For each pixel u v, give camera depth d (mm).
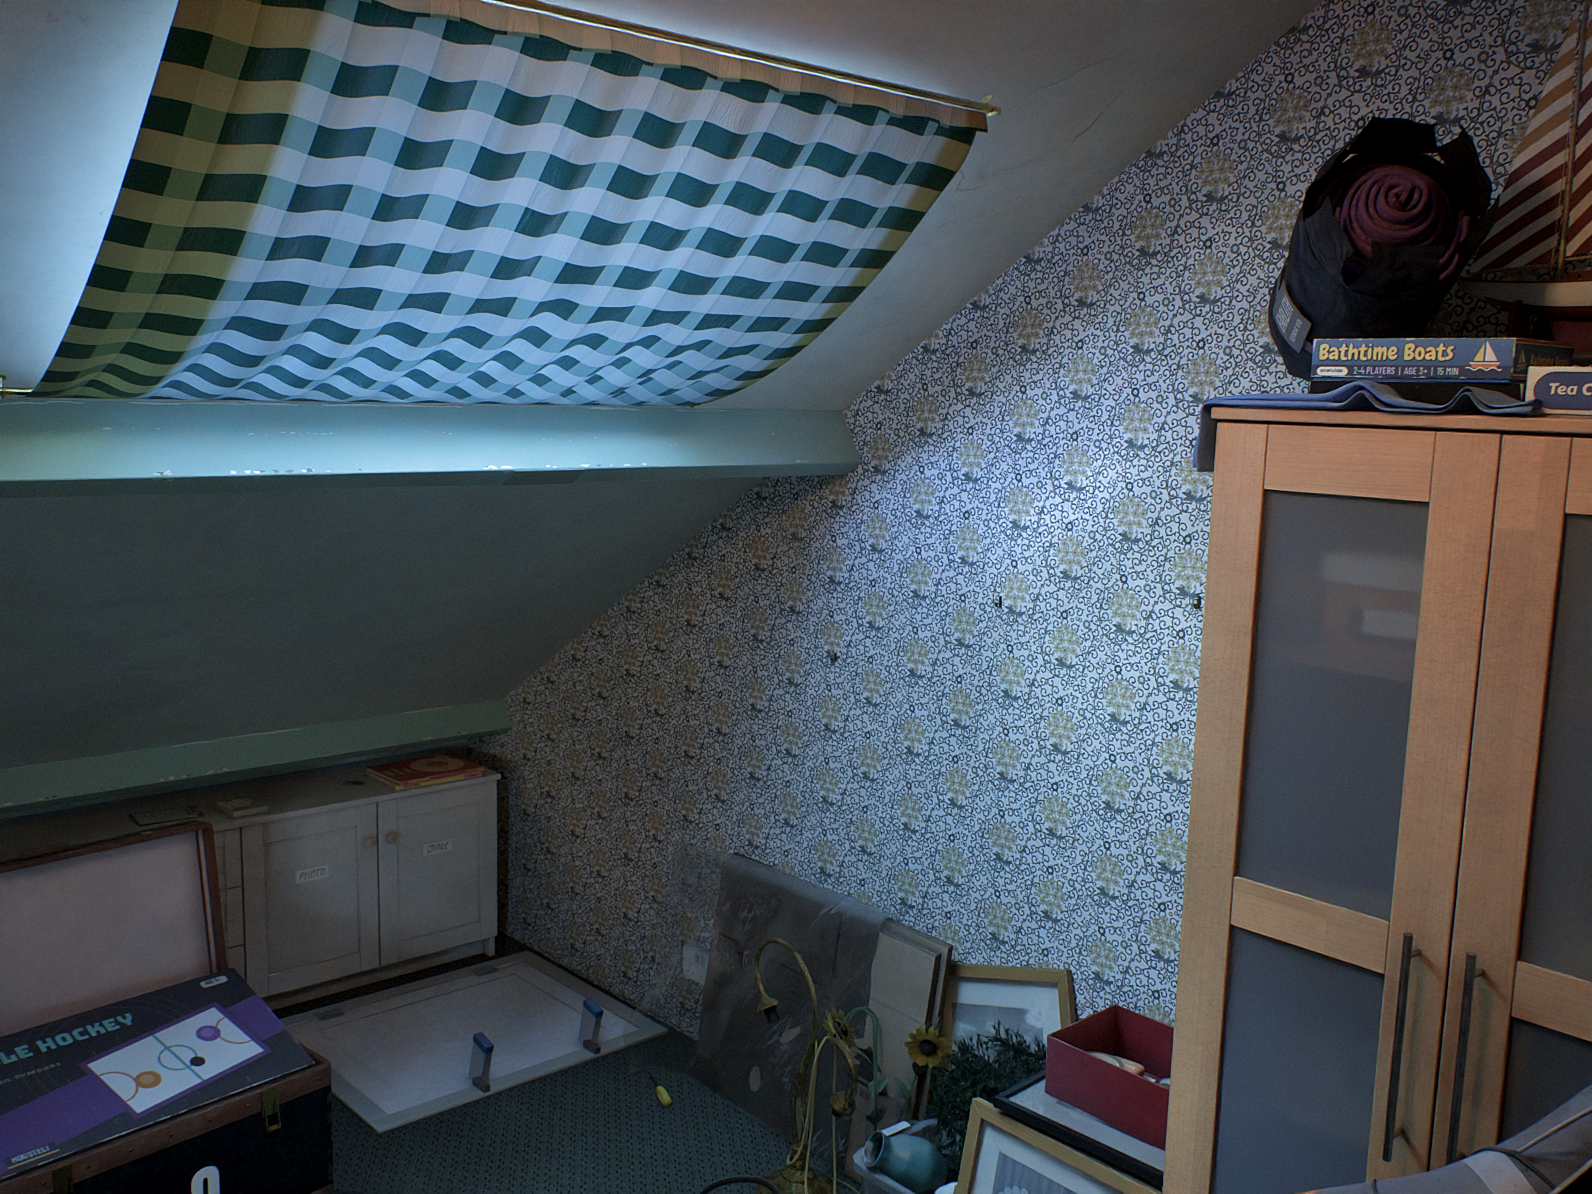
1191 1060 2216
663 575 3968
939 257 2845
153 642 3264
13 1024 3122
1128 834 2893
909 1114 3224
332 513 2968
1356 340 2015
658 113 2007
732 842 3839
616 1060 3903
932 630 3242
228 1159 2985
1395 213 1961
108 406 2306
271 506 2845
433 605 3659
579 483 3263
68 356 1979
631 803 4172
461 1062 3857
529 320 2281
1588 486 1732
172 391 2263
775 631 3640
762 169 2204
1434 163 2055
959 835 3232
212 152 1714
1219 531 2105
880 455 3317
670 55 1926
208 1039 3099
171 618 3176
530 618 4013
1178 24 2369
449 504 3126
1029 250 2954
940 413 3171
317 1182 3157
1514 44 2235
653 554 3874
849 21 2067
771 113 2130
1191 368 2700
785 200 2298
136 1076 2952
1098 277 2836
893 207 2438
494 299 2179
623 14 1892
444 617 3768
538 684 4493
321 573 3231
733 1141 3502
